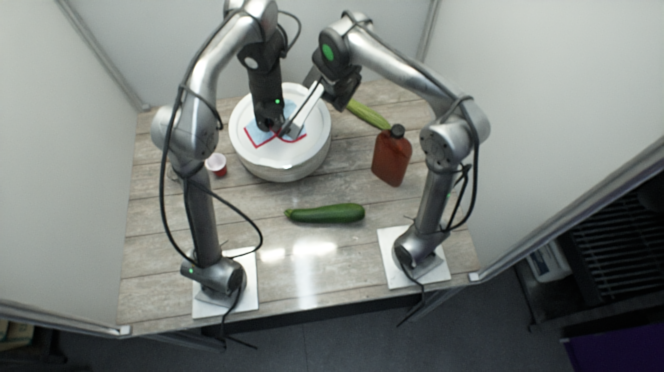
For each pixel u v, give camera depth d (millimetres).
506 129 709
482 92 781
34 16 718
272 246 929
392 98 1134
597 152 497
